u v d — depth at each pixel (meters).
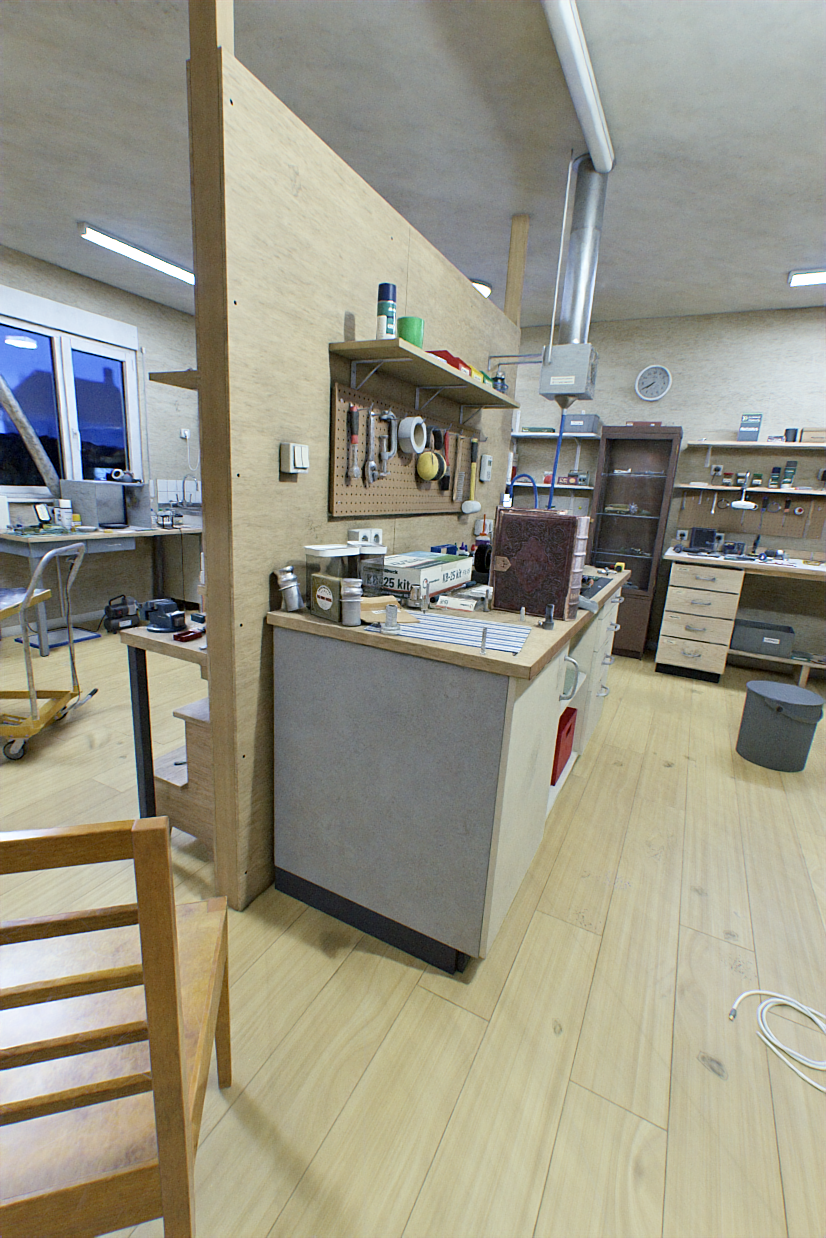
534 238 2.878
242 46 1.706
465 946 1.347
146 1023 0.589
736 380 3.876
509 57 1.685
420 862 1.361
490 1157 1.014
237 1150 1.001
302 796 1.508
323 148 1.332
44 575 3.972
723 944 1.536
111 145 2.276
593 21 1.538
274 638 1.442
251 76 1.118
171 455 4.742
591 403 4.339
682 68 1.686
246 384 1.240
